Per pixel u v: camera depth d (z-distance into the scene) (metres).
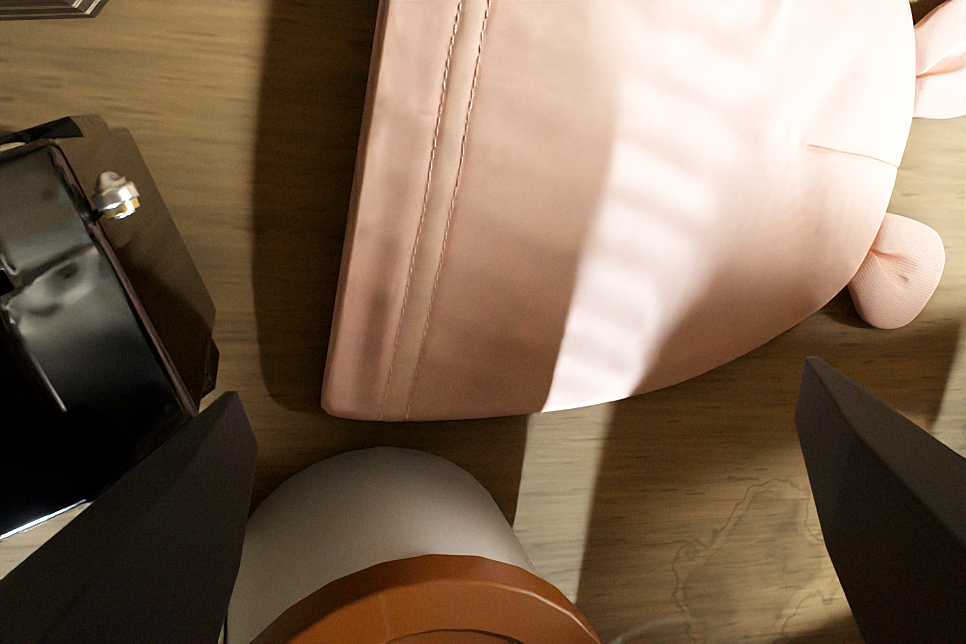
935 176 0.238
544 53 0.178
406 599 0.143
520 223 0.187
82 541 0.075
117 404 0.104
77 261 0.102
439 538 0.167
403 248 0.184
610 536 0.240
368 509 0.177
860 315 0.238
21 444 0.097
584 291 0.197
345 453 0.206
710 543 0.251
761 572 0.259
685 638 0.258
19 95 0.170
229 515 0.094
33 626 0.066
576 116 0.183
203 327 0.149
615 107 0.184
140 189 0.145
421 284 0.187
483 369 0.200
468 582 0.146
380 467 0.197
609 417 0.229
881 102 0.207
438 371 0.198
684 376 0.220
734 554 0.254
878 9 0.202
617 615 0.248
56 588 0.070
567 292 0.196
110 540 0.075
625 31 0.181
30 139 0.112
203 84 0.179
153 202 0.153
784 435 0.248
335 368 0.192
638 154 0.189
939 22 0.217
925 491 0.069
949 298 0.251
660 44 0.184
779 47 0.191
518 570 0.157
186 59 0.177
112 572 0.073
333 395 0.195
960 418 0.265
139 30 0.173
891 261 0.235
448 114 0.177
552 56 0.178
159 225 0.149
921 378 0.256
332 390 0.194
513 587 0.150
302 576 0.162
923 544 0.069
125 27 0.172
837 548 0.086
